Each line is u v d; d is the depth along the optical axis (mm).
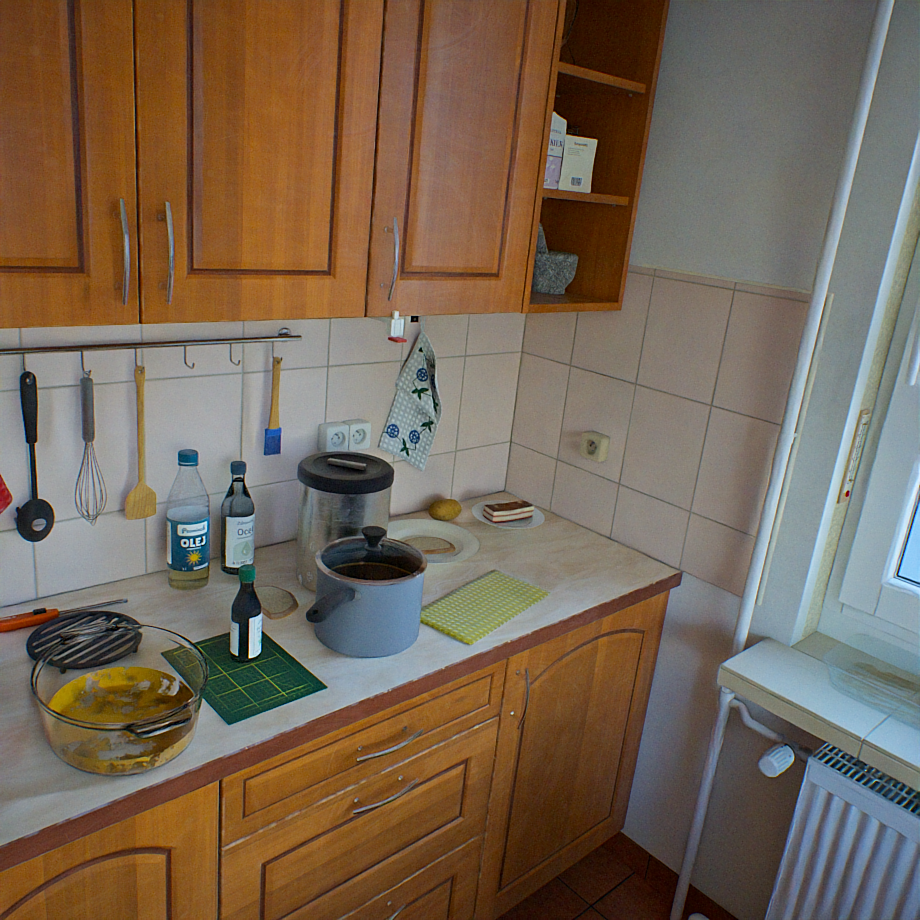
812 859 1663
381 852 1527
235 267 1281
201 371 1627
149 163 1147
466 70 1459
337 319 1805
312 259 1364
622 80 1751
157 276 1200
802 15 1582
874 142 1520
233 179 1234
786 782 1833
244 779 1252
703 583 1920
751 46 1663
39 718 1223
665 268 1870
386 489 1650
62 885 1092
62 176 1080
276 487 1827
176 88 1142
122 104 1102
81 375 1475
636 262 1933
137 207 1161
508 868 1854
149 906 1198
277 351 1728
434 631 1575
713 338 1806
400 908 1574
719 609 1898
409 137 1422
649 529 2001
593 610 1735
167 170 1166
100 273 1146
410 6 1347
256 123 1233
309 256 1358
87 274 1139
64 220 1097
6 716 1220
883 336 1625
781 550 1765
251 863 1310
